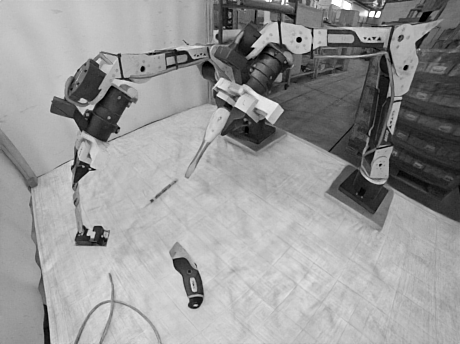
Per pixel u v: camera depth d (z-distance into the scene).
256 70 0.373
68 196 0.598
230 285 0.419
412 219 0.530
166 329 0.339
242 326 0.350
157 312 0.365
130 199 0.602
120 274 0.422
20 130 0.561
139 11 0.659
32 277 0.365
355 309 0.355
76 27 0.548
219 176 0.686
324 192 0.633
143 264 0.448
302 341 0.319
